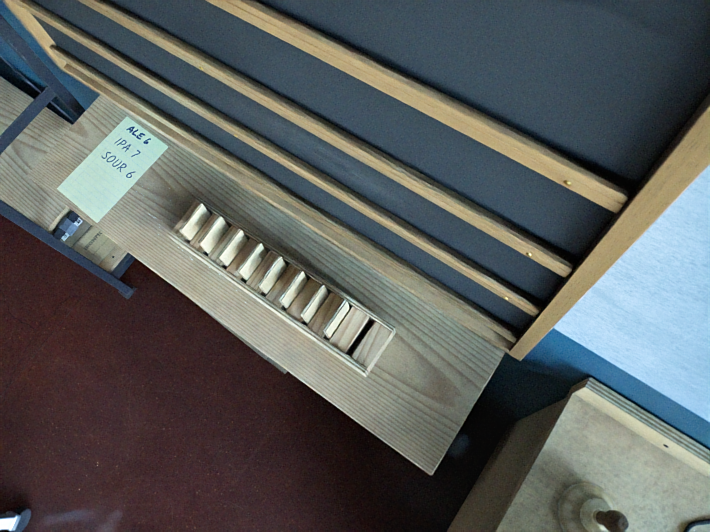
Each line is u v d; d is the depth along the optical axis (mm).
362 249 985
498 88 425
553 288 654
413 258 882
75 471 1828
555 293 626
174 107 1015
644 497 851
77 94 1578
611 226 441
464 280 820
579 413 908
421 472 1709
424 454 967
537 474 882
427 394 1004
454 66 436
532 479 880
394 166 617
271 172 974
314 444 1776
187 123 1050
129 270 2077
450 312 926
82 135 1306
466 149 524
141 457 1821
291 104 676
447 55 430
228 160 1017
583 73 360
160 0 672
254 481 1755
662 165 351
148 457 1819
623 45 324
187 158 1248
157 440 1836
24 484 1830
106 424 1875
